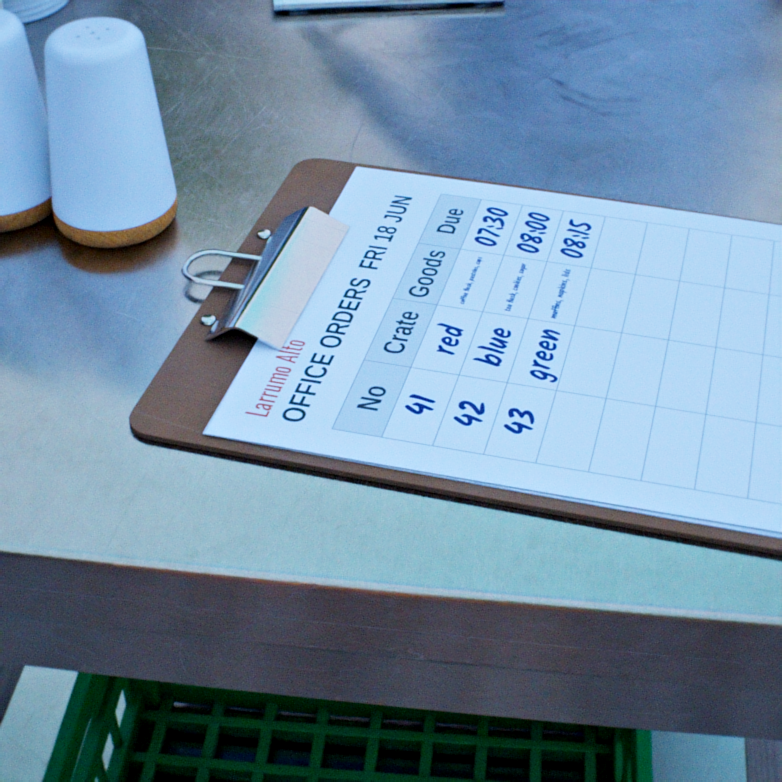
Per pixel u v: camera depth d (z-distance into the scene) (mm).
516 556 524
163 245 685
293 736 1205
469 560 522
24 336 628
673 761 1197
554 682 662
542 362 606
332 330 624
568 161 747
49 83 641
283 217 698
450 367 604
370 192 714
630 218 695
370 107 794
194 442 568
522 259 667
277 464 563
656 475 551
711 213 708
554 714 677
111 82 633
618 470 553
